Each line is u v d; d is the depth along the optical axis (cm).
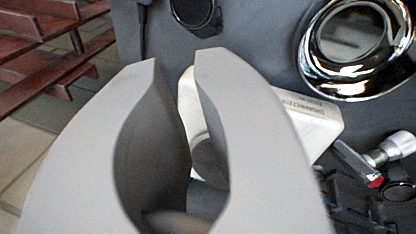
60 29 33.7
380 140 27.5
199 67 7.3
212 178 34.2
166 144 8.6
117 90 7.1
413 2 15.0
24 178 48.6
